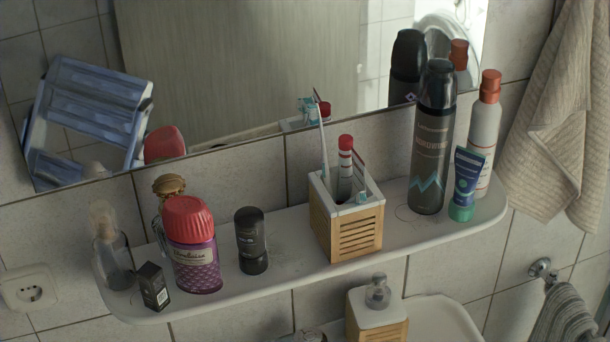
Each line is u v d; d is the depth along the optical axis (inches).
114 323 41.90
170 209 32.79
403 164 41.73
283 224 39.73
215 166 37.08
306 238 38.94
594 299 61.88
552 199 44.68
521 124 41.18
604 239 55.71
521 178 42.95
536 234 51.33
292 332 48.35
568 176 42.01
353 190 36.50
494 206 40.35
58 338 41.09
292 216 40.13
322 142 35.88
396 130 39.83
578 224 44.63
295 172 39.24
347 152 35.85
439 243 38.44
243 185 38.55
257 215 35.04
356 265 37.21
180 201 33.28
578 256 55.80
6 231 34.86
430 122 35.76
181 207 32.97
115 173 35.13
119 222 37.16
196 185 37.43
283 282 36.39
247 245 35.46
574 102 39.41
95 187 35.21
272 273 37.12
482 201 40.73
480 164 37.01
